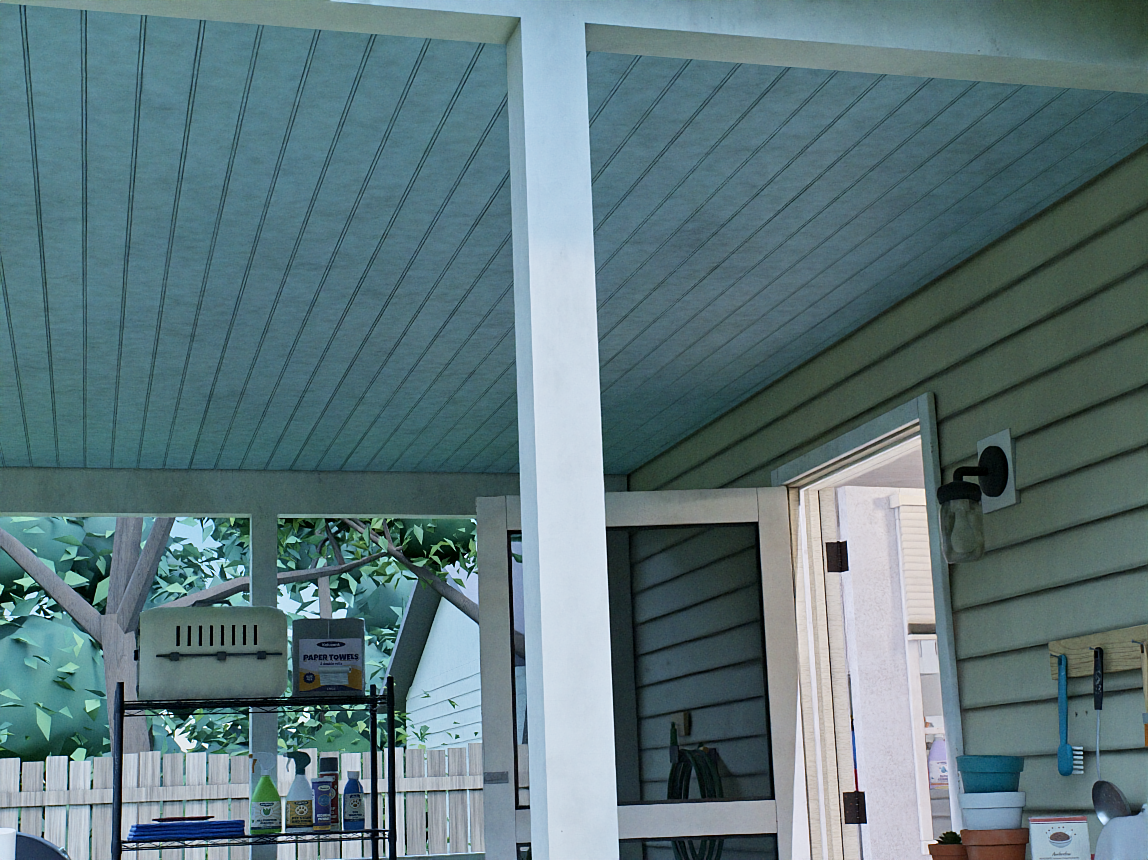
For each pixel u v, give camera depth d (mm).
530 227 2345
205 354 4727
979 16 2603
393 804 5808
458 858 6248
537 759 2243
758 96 3122
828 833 4988
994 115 3256
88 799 11757
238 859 11949
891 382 4510
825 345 4884
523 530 2339
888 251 4055
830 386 4871
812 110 3196
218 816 11973
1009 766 3665
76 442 5768
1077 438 3662
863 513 5176
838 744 5051
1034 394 3835
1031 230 3864
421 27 2426
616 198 3623
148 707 5947
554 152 2377
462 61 2928
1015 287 3929
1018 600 3892
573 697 2227
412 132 3227
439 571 17269
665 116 3197
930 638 5122
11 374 4862
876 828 4979
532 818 2262
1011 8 2620
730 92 3100
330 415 5515
